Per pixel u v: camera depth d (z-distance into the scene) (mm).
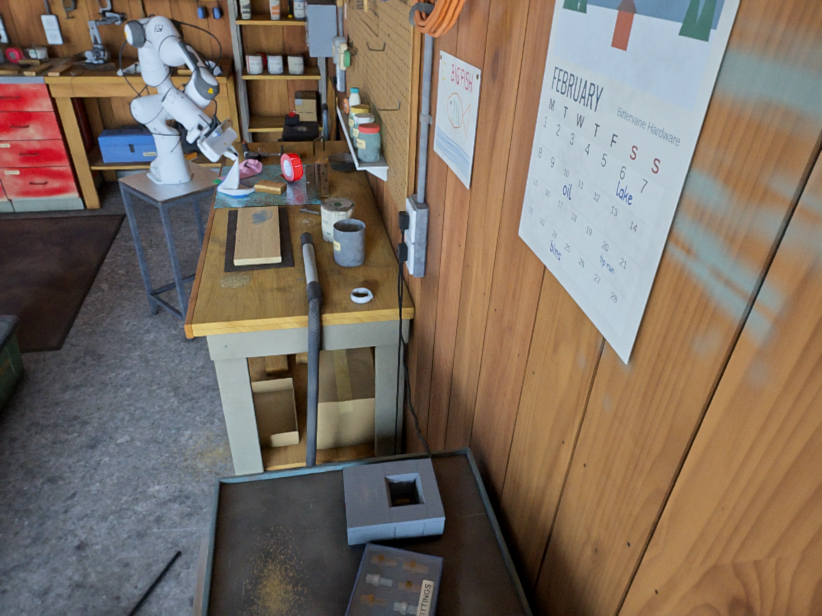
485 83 909
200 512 2067
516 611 827
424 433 1621
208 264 1775
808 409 364
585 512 678
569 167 649
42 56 3959
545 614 827
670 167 475
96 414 2455
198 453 2297
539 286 760
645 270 518
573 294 661
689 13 440
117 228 3930
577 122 623
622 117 539
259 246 1839
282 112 4657
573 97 628
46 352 2790
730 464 436
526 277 801
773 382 389
